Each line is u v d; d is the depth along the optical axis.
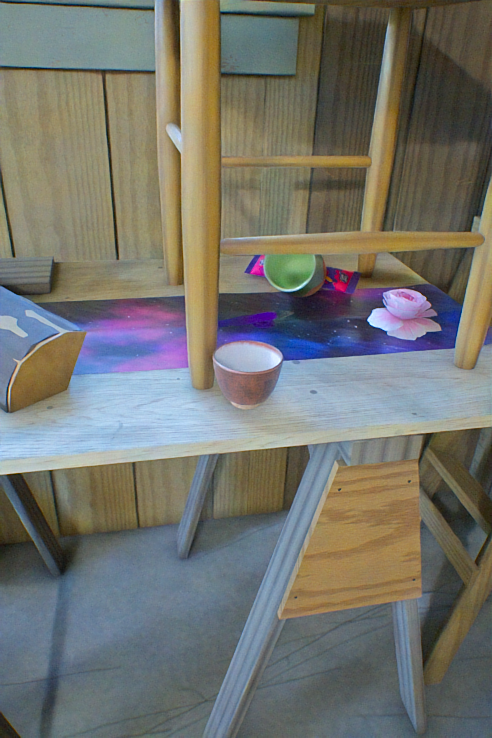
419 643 0.898
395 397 0.684
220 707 0.951
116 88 0.980
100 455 0.577
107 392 0.672
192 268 0.607
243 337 0.810
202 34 0.503
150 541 1.426
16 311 0.685
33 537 1.251
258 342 0.667
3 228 1.051
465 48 1.063
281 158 0.923
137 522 1.460
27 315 0.677
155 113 1.011
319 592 0.769
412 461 0.687
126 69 0.954
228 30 0.956
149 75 0.980
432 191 1.186
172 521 1.478
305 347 0.791
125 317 0.858
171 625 1.220
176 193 0.904
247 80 1.014
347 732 1.039
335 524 0.712
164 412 0.639
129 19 0.921
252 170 1.091
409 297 0.846
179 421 0.625
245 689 0.863
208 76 0.520
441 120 1.119
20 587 1.292
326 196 1.145
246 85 1.018
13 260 1.011
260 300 0.935
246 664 0.869
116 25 0.921
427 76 1.073
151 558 1.378
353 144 1.106
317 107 1.066
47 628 1.204
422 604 1.289
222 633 1.207
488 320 0.716
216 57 0.518
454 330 0.856
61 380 0.661
